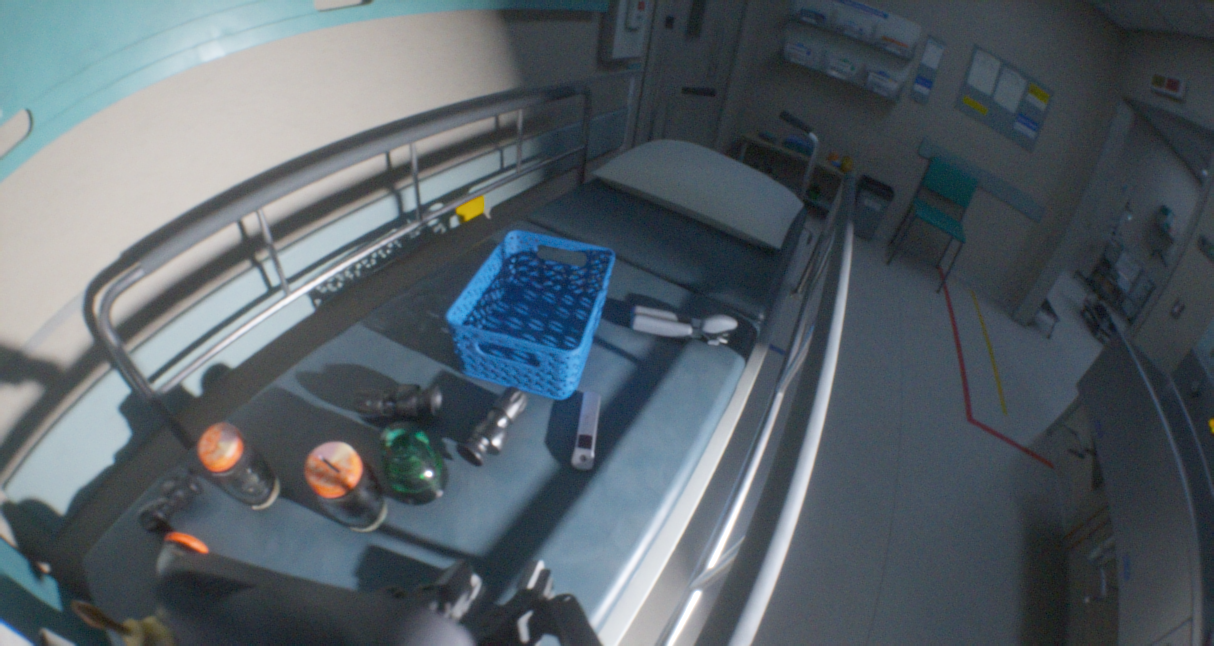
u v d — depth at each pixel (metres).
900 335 2.114
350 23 0.526
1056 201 2.047
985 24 1.766
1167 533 0.299
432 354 0.672
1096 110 1.468
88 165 0.254
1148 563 0.325
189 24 0.292
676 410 0.651
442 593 0.179
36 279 0.207
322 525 0.427
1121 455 0.648
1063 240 1.977
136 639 0.174
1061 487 1.303
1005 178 2.264
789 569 1.127
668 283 0.900
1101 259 3.657
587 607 0.417
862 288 2.427
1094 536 0.891
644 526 0.503
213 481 0.418
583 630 0.141
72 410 0.288
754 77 3.005
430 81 0.784
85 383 0.322
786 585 1.086
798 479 0.267
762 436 0.531
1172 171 2.066
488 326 0.729
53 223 0.220
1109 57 1.156
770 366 1.808
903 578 1.081
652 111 1.460
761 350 0.912
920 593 1.029
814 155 1.255
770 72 2.916
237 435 0.373
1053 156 1.912
